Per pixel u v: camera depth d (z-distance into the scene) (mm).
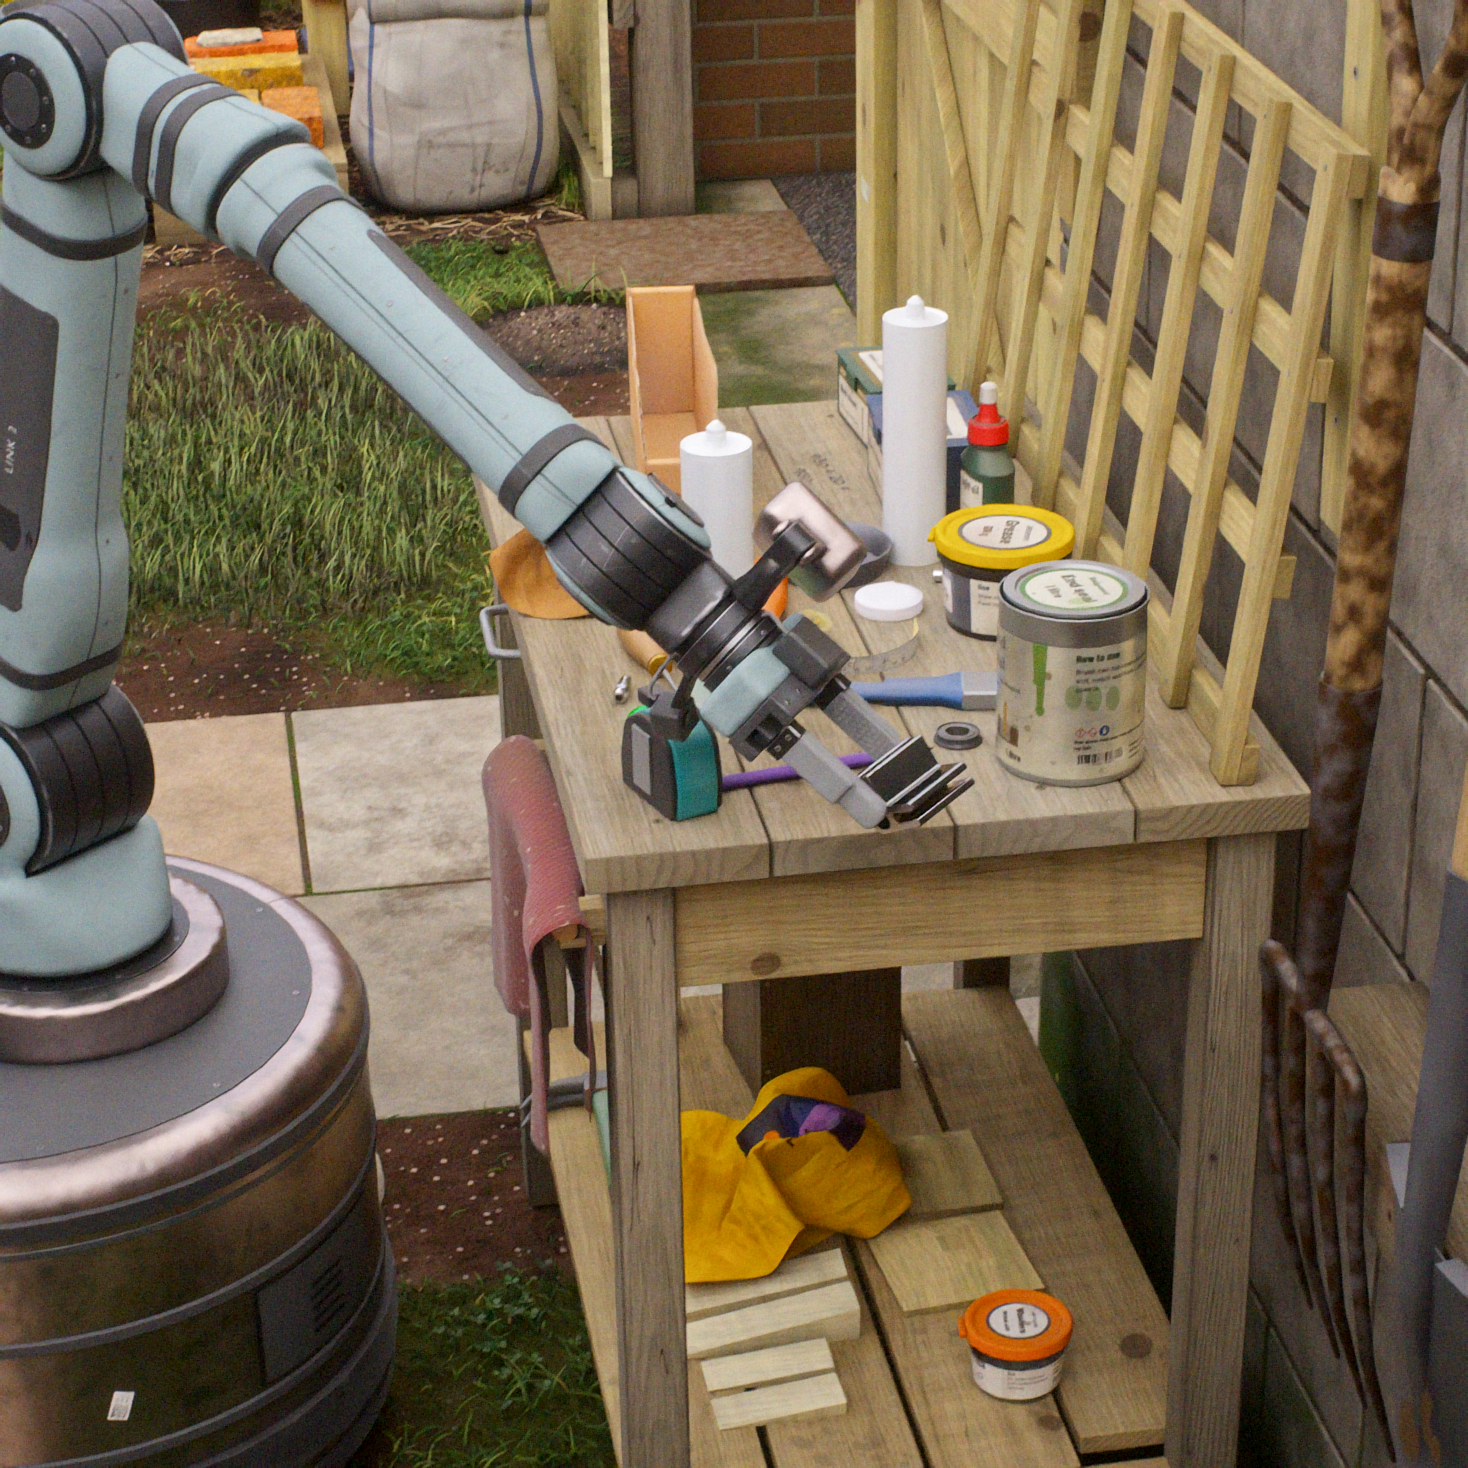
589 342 5537
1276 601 2557
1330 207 2192
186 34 7441
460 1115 3470
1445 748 2224
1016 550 2563
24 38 2342
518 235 6135
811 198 6315
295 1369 2758
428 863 3960
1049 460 2799
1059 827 2334
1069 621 2311
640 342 3004
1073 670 2327
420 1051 3577
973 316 3036
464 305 5677
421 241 6111
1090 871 2390
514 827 2491
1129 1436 2657
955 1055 3170
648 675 2544
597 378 5444
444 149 6147
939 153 3809
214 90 2325
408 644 4477
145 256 6068
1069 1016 3331
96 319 2464
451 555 4780
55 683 2628
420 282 2257
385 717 4318
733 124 6383
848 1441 2648
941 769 2214
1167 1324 2781
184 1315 2645
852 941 2382
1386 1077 2189
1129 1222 3162
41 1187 2557
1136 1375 2719
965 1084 3123
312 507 4910
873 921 2378
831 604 2658
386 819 4063
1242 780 2363
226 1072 2688
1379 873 2375
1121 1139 3166
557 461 2197
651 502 2180
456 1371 3076
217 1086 2668
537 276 5897
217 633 4560
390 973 3727
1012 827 2327
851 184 6393
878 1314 2815
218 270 5982
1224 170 2588
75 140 2351
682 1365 2498
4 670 2624
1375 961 2403
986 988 3280
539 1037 2378
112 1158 2583
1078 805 2343
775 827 2319
